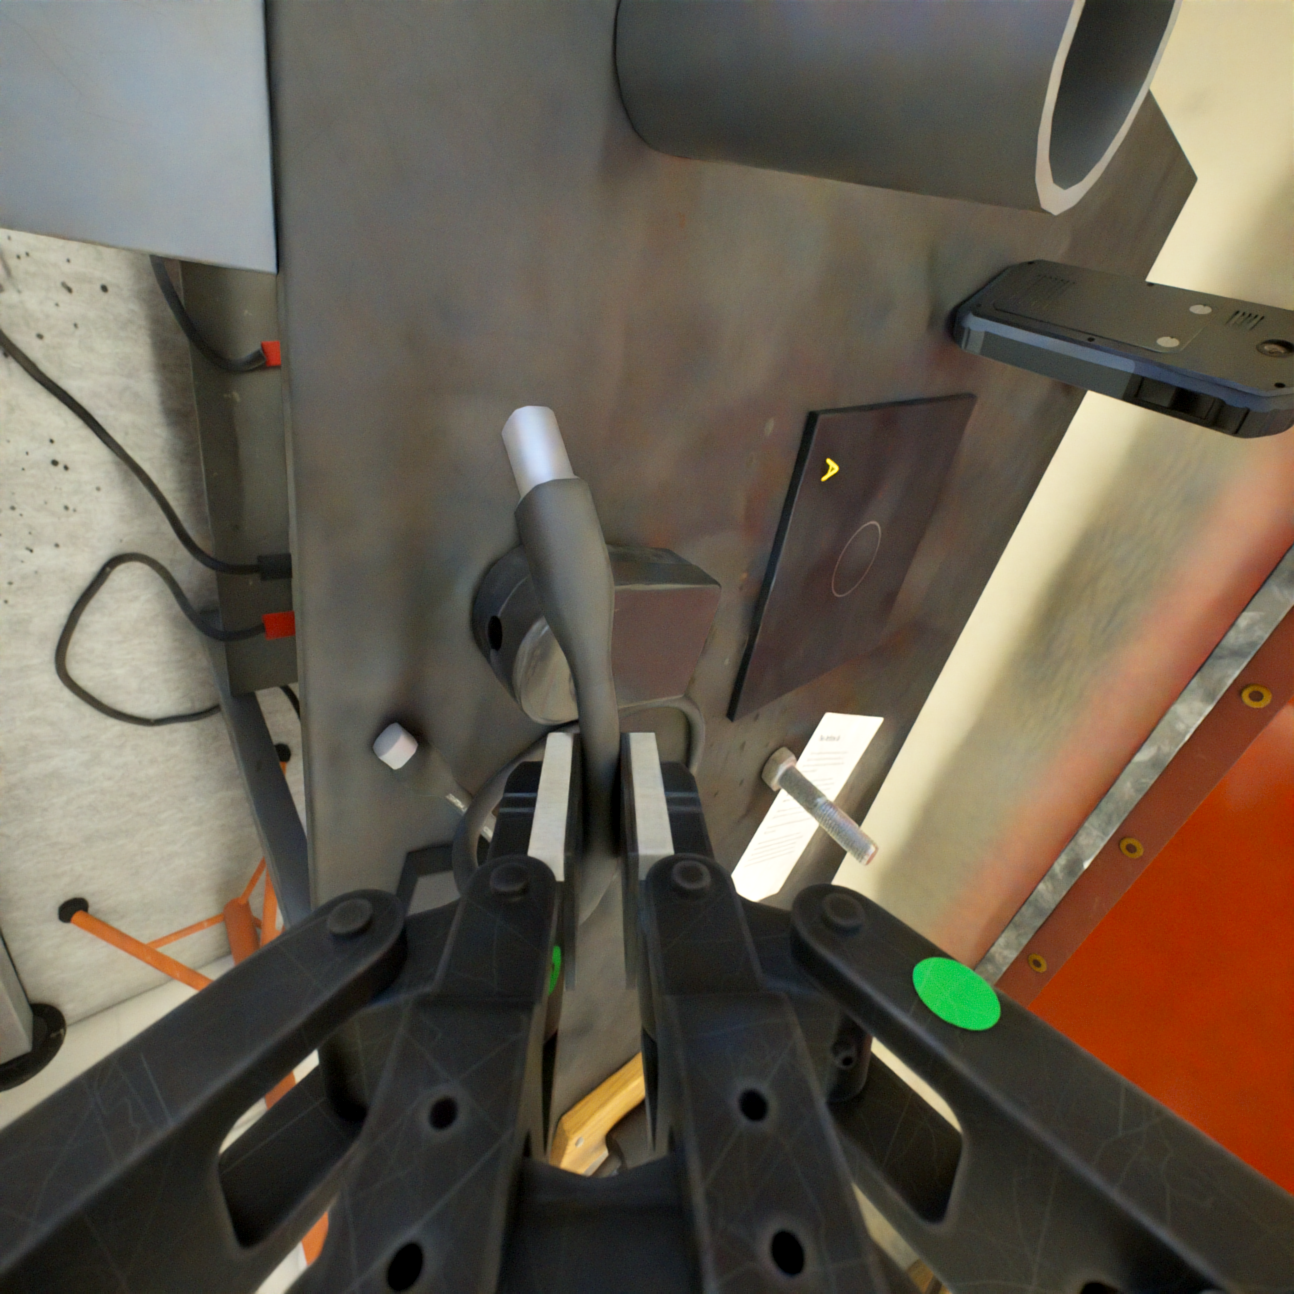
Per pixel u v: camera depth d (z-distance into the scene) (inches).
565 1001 15.09
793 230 7.91
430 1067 2.00
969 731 25.41
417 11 4.56
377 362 5.52
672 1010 2.21
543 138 5.51
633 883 3.43
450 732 8.28
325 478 5.71
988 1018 2.43
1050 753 23.21
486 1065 2.01
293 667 33.65
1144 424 19.74
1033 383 15.31
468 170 5.26
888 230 9.09
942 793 26.69
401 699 7.49
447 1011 2.19
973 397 13.03
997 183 3.80
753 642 12.09
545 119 5.45
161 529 33.82
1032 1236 2.13
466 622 7.56
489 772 9.18
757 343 8.47
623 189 6.21
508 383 6.42
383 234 5.09
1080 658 22.02
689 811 4.02
